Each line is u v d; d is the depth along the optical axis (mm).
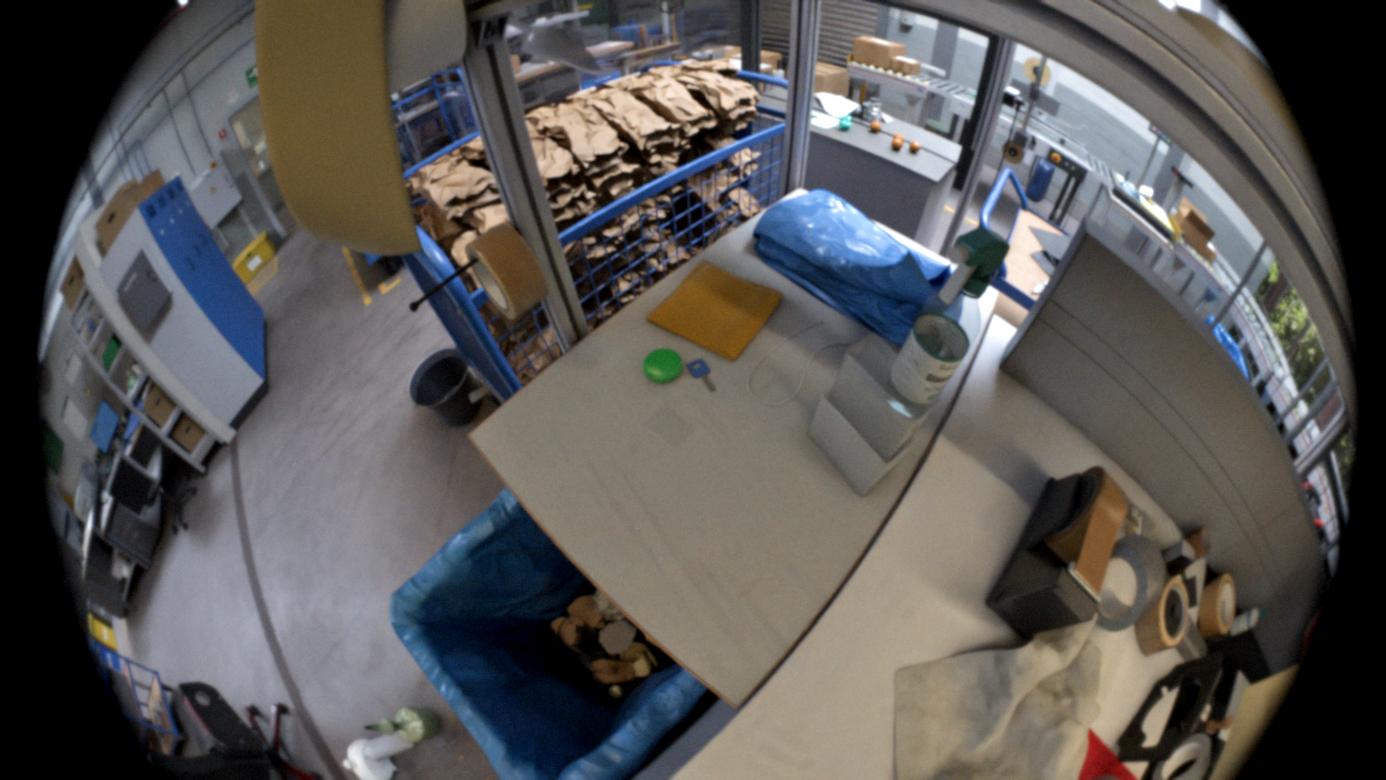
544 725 606
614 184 801
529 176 379
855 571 390
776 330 578
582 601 1048
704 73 890
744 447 482
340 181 204
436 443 1636
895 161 1317
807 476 459
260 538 1313
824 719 306
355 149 197
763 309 585
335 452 1615
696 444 487
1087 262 322
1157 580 223
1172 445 312
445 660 556
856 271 577
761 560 410
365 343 2025
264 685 863
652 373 529
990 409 482
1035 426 463
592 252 877
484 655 686
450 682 514
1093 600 228
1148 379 317
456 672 551
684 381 536
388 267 2367
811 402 512
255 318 2024
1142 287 273
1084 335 376
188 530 1232
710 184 1082
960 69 2596
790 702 319
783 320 588
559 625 1008
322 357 2000
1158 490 356
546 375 551
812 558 408
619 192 857
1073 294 361
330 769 729
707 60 1826
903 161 1323
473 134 2133
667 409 514
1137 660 248
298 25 92
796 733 301
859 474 457
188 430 1327
